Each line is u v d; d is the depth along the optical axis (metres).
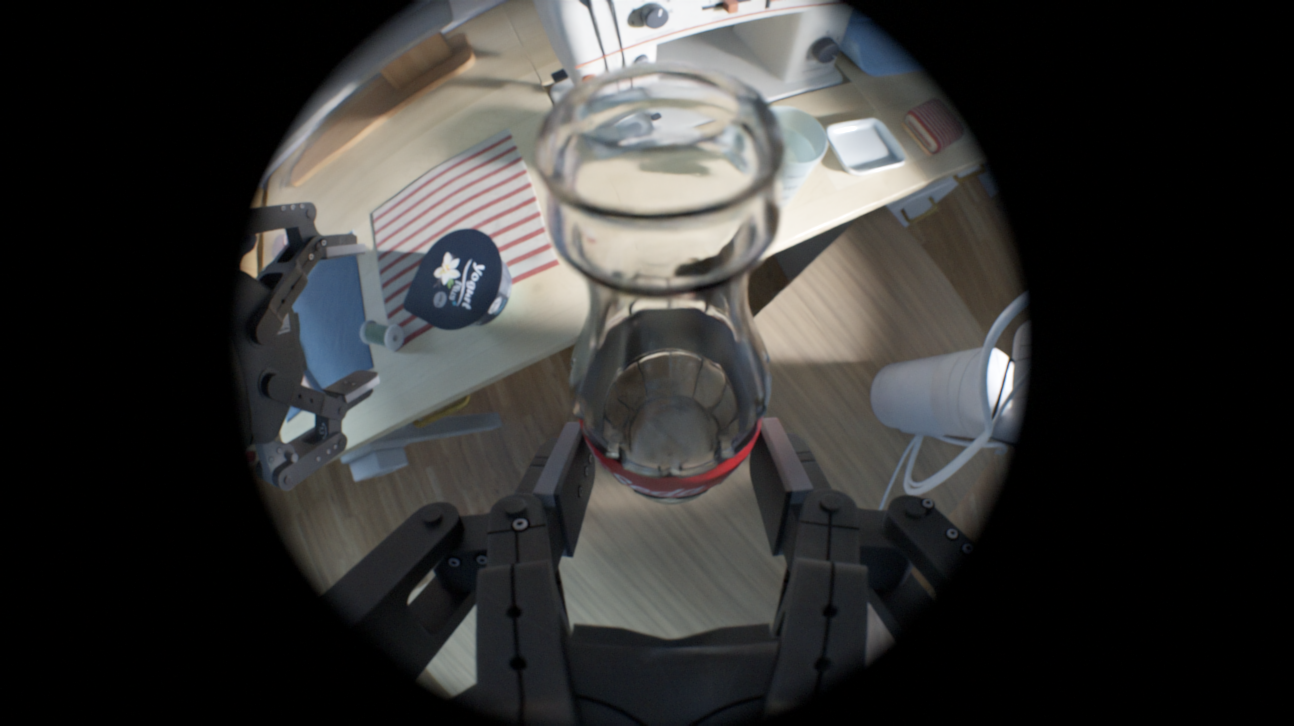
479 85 0.459
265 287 0.121
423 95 0.474
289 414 0.432
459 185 0.433
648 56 0.307
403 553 0.059
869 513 0.068
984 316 0.978
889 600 0.057
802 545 0.058
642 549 0.467
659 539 0.466
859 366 0.461
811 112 0.388
